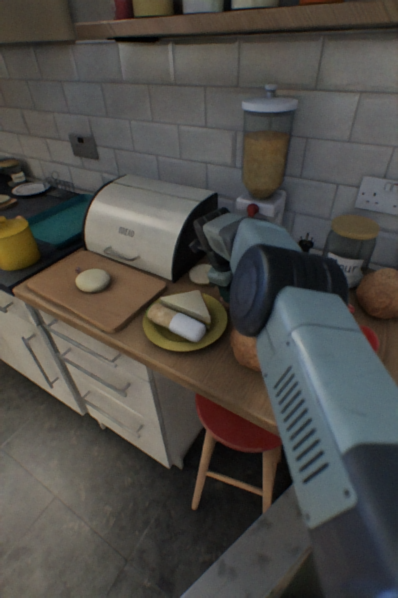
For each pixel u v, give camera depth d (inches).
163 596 41.57
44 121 52.28
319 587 11.15
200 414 34.12
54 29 38.15
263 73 31.50
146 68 37.71
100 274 33.99
